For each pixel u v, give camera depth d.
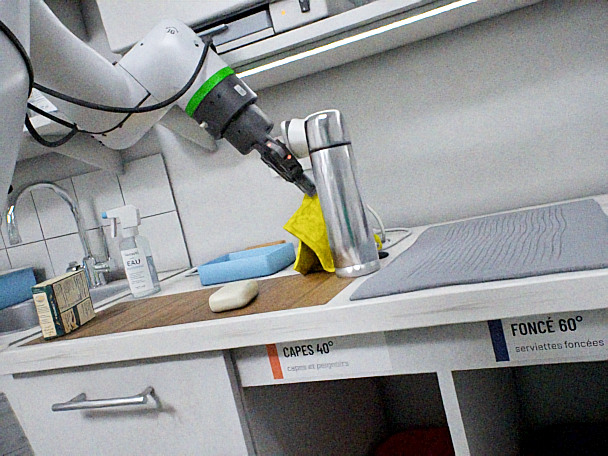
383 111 1.251
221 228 1.448
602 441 1.132
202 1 1.004
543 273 0.633
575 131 1.125
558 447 1.153
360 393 1.229
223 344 0.776
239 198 1.415
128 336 0.832
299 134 1.078
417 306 0.669
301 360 0.782
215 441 0.835
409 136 1.240
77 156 1.376
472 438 0.749
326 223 0.865
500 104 1.165
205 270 1.101
